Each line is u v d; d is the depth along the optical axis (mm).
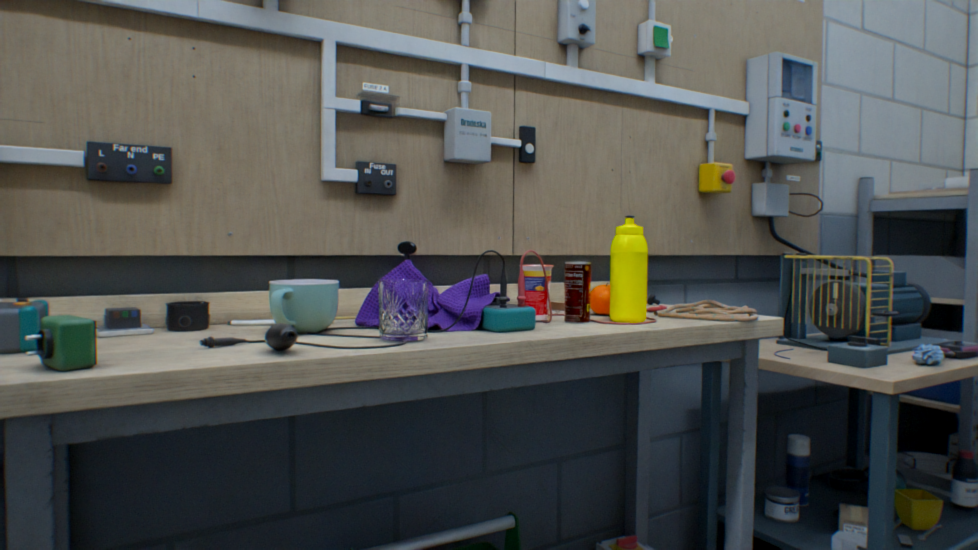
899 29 2482
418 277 1262
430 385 1033
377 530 1423
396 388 1002
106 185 1090
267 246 1235
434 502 1495
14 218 1025
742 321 1359
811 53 2121
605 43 1654
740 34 1929
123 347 942
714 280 1974
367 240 1340
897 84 2490
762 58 1895
